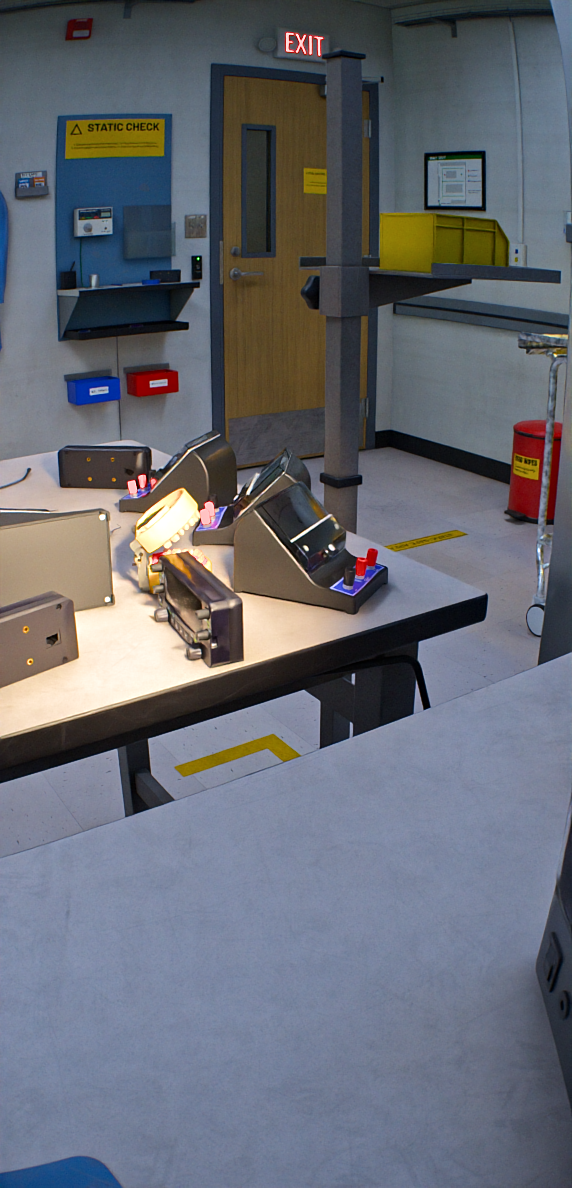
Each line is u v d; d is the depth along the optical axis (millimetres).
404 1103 358
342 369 1059
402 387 4899
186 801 587
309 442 4773
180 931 471
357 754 641
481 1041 392
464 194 4100
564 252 3706
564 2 621
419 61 4019
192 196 3904
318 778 613
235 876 516
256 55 3755
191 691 745
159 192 3794
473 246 1033
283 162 4078
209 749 2151
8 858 524
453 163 4091
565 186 3569
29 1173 302
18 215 3479
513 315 4055
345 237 994
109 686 735
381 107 4262
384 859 531
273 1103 360
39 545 831
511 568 3290
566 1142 322
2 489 1304
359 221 997
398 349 4847
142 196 3756
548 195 3670
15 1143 322
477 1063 379
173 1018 410
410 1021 408
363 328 4712
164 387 4057
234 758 2115
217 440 1178
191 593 779
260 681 784
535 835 548
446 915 482
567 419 825
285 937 468
